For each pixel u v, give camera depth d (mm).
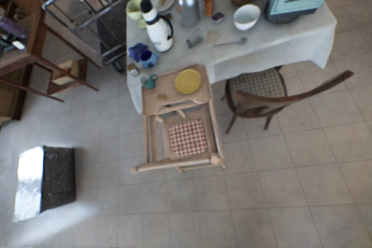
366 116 1055
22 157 1524
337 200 982
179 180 1326
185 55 754
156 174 1406
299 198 1043
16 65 1341
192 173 1309
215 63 705
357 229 920
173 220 1252
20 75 2395
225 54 686
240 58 696
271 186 1111
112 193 1491
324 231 961
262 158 1178
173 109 693
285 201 1062
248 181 1164
